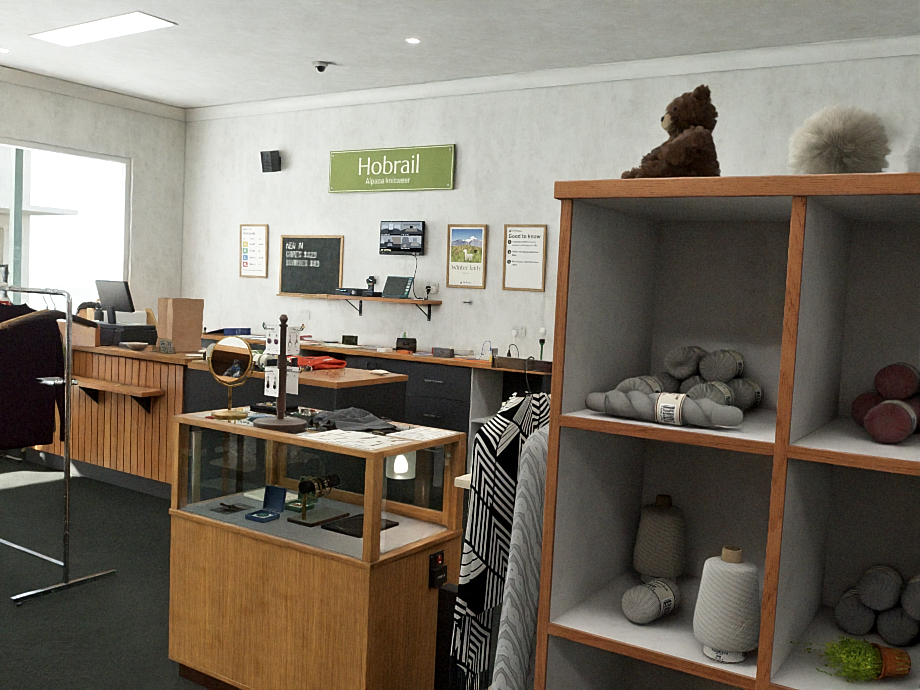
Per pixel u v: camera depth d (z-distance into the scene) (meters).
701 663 1.340
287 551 2.737
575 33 5.375
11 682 2.972
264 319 8.066
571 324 1.467
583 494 1.563
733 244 1.696
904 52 5.096
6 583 3.901
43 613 3.586
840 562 1.606
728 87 5.682
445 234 6.936
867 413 1.318
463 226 6.805
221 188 8.328
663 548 1.661
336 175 7.494
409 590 2.736
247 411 3.268
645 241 1.721
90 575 3.949
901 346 1.539
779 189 1.241
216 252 8.393
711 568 1.350
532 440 1.593
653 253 1.763
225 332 7.761
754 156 5.606
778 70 5.506
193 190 8.547
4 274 6.251
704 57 5.699
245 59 6.405
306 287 7.754
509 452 1.762
